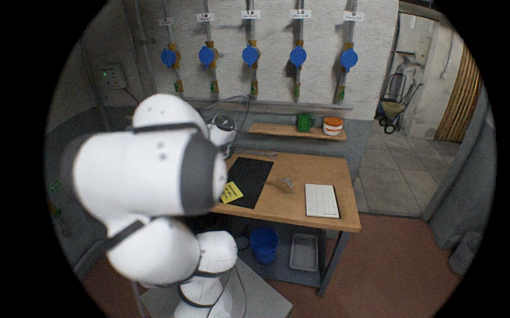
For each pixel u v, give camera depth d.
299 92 1.009
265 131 1.153
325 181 1.076
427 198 2.131
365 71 0.974
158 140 0.227
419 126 3.243
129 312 1.191
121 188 0.202
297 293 1.371
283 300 0.680
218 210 0.929
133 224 0.223
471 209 1.307
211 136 0.601
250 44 0.909
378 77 0.976
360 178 2.459
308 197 0.962
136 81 1.242
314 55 0.980
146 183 0.205
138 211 0.223
